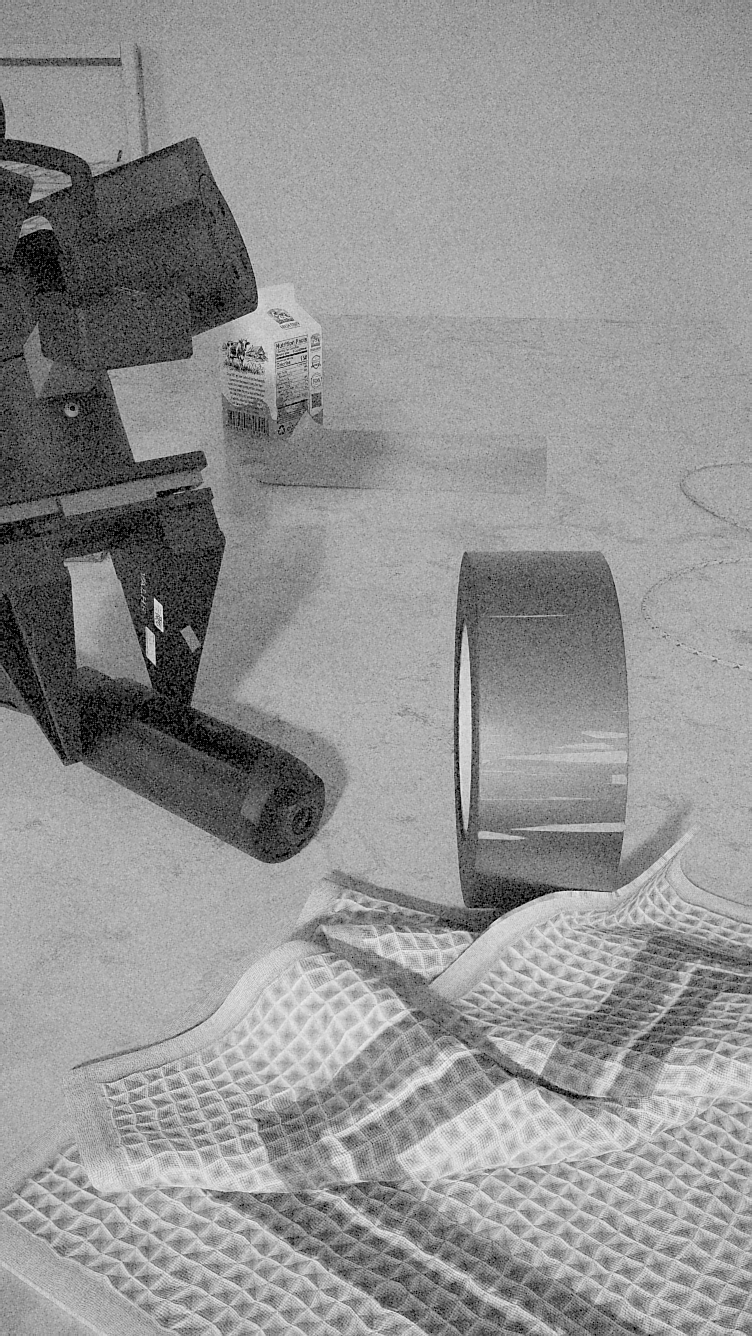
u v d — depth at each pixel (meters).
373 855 0.516
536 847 0.420
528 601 0.426
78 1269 0.340
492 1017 0.402
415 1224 0.353
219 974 0.451
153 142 1.903
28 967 0.454
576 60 1.801
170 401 1.146
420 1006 0.402
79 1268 0.340
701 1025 0.390
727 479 0.949
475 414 1.108
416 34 1.805
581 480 0.946
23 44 1.819
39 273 0.519
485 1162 0.359
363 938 0.429
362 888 0.497
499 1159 0.359
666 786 0.564
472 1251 0.345
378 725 0.613
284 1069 0.389
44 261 0.526
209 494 0.534
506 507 0.892
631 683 0.652
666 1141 0.380
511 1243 0.347
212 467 0.973
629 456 0.999
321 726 0.612
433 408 1.125
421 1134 0.359
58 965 0.455
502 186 1.886
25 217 0.502
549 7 1.774
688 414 1.109
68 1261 0.342
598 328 1.429
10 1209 0.357
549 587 0.431
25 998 0.440
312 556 0.809
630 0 1.761
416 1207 0.358
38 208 0.500
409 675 0.660
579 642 0.416
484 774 0.410
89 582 0.771
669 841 0.525
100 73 1.867
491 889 0.436
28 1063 0.412
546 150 1.858
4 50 1.825
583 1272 0.339
